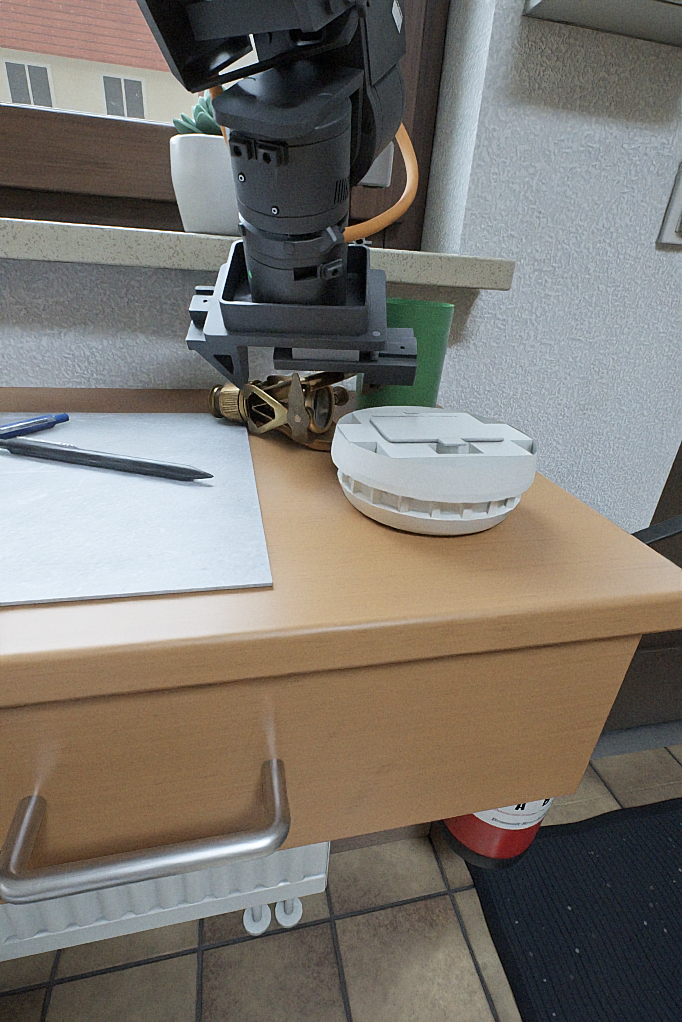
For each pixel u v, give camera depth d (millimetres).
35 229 356
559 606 201
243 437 354
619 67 443
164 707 193
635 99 458
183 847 185
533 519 270
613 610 207
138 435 343
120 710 189
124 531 225
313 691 207
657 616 215
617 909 829
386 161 326
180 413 397
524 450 245
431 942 777
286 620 181
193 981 717
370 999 712
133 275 433
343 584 204
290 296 270
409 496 225
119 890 618
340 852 887
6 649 159
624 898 845
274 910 802
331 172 225
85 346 449
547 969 751
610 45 434
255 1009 695
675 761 1103
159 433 350
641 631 218
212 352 328
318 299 275
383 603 194
